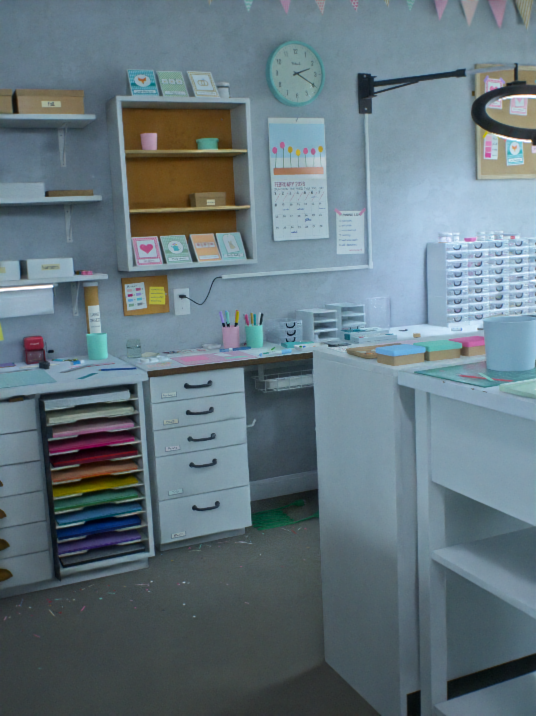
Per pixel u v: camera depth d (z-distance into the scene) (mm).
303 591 2803
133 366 3031
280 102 3603
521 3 4046
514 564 1741
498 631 2071
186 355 3380
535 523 1514
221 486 3235
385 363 1906
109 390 2944
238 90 3518
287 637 2489
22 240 3233
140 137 3366
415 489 1910
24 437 2762
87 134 3284
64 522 2885
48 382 2761
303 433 3854
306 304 3777
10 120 2974
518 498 1550
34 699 2215
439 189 3995
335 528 2190
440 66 3912
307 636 2489
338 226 3794
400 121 3860
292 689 2204
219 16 3444
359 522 2062
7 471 2752
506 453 1569
